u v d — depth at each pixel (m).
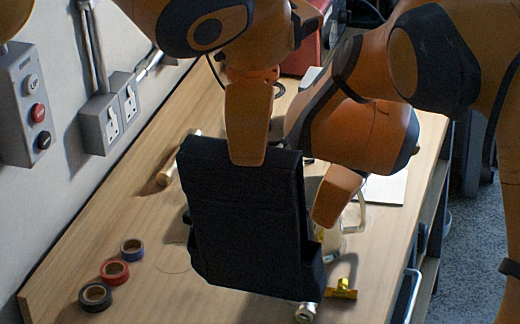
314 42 1.930
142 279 1.498
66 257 1.479
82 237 1.523
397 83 0.852
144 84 1.744
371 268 1.494
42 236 1.459
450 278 2.607
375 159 1.212
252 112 0.995
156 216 1.632
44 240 1.467
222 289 1.470
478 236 2.751
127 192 1.668
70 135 1.497
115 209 1.630
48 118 1.321
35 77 1.255
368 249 1.533
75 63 1.476
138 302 1.454
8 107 1.241
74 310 1.445
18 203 1.374
